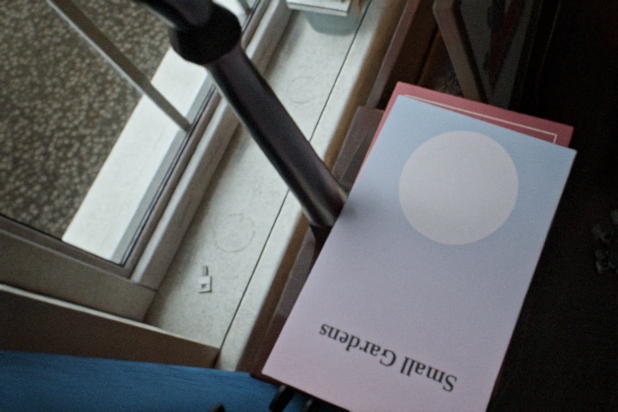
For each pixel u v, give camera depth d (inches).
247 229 30.14
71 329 17.96
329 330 12.22
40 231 21.93
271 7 33.07
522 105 22.22
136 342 21.38
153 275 28.34
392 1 35.79
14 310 15.69
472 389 11.65
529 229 12.85
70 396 13.71
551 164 13.41
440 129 13.88
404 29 19.80
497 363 11.81
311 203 13.05
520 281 12.42
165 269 29.19
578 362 20.82
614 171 23.52
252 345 28.62
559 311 21.53
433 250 12.77
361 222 13.09
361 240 12.93
